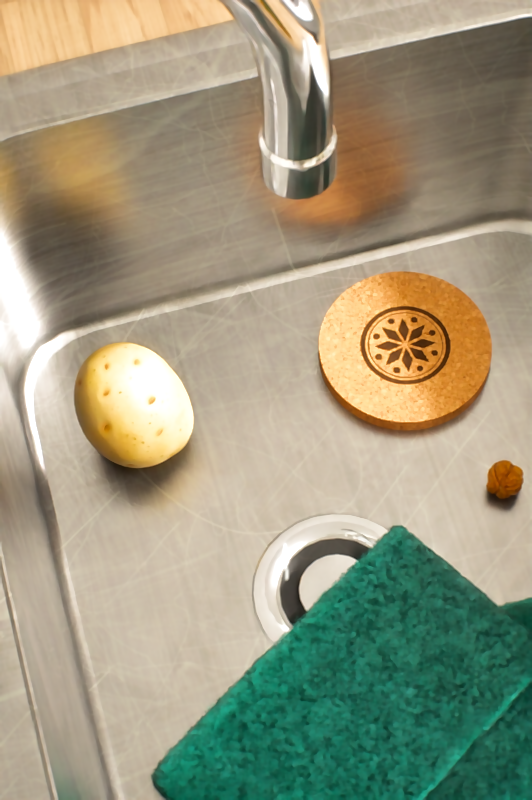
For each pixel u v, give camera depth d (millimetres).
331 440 905
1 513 723
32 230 865
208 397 921
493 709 811
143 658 846
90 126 814
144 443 861
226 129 844
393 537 861
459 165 921
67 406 921
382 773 800
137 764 818
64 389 927
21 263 880
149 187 865
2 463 776
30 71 818
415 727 809
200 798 802
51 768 647
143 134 830
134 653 848
